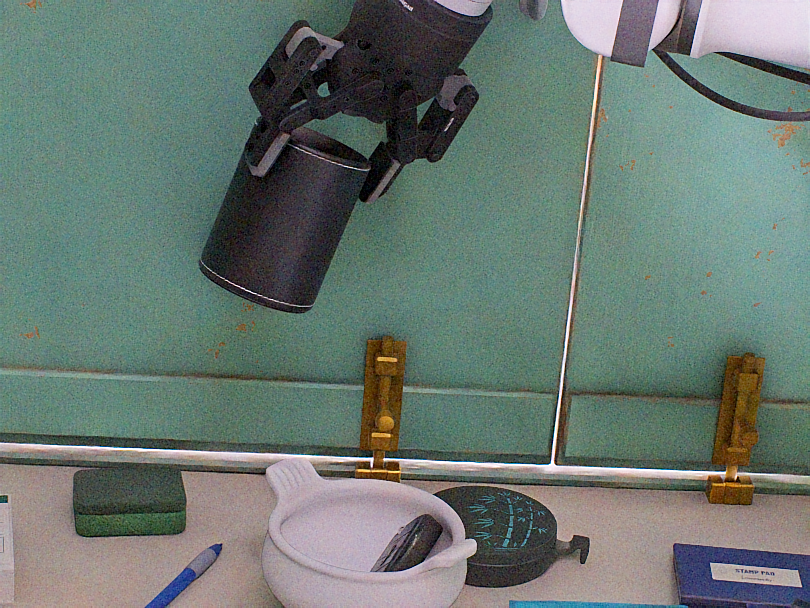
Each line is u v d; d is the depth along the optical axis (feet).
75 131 4.517
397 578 4.000
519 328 4.771
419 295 4.723
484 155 4.595
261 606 4.317
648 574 4.563
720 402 4.856
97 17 4.417
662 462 4.936
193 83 4.489
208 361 4.759
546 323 4.770
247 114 4.525
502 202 4.643
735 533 4.768
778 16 3.495
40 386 4.731
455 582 4.110
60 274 4.651
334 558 4.357
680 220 4.686
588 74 4.534
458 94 4.241
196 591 4.352
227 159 4.564
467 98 4.234
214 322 4.720
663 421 4.862
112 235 4.620
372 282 4.703
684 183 4.650
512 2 4.458
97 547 4.489
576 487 4.919
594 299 4.753
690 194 4.662
